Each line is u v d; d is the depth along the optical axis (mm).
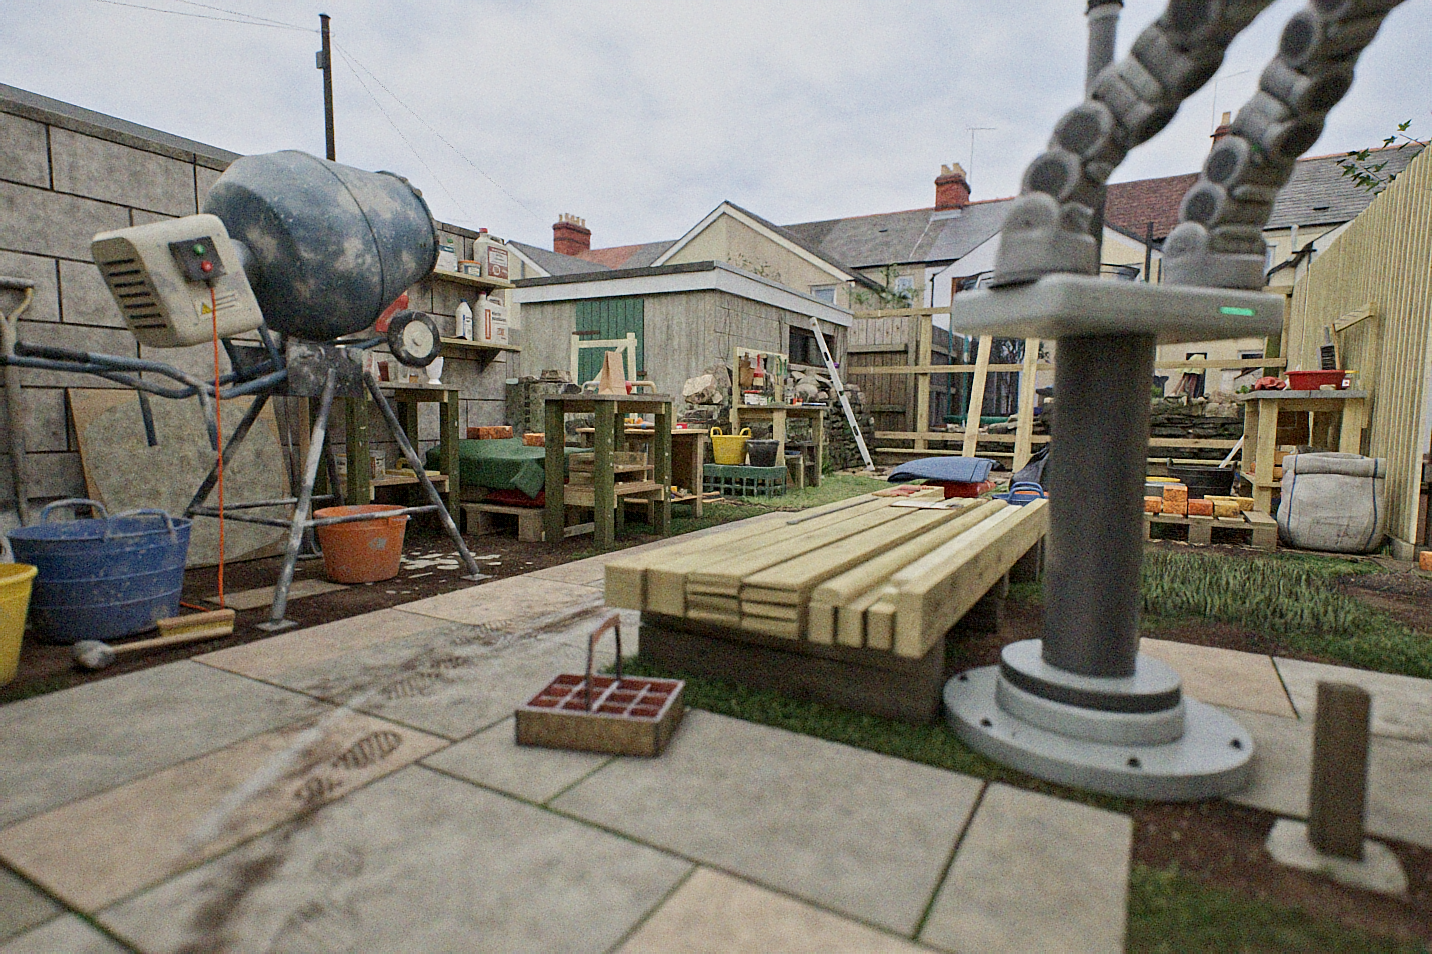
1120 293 1300
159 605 2163
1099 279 1289
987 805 1263
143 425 2941
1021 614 2468
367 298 2555
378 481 3415
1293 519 3734
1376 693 1834
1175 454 8233
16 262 2659
